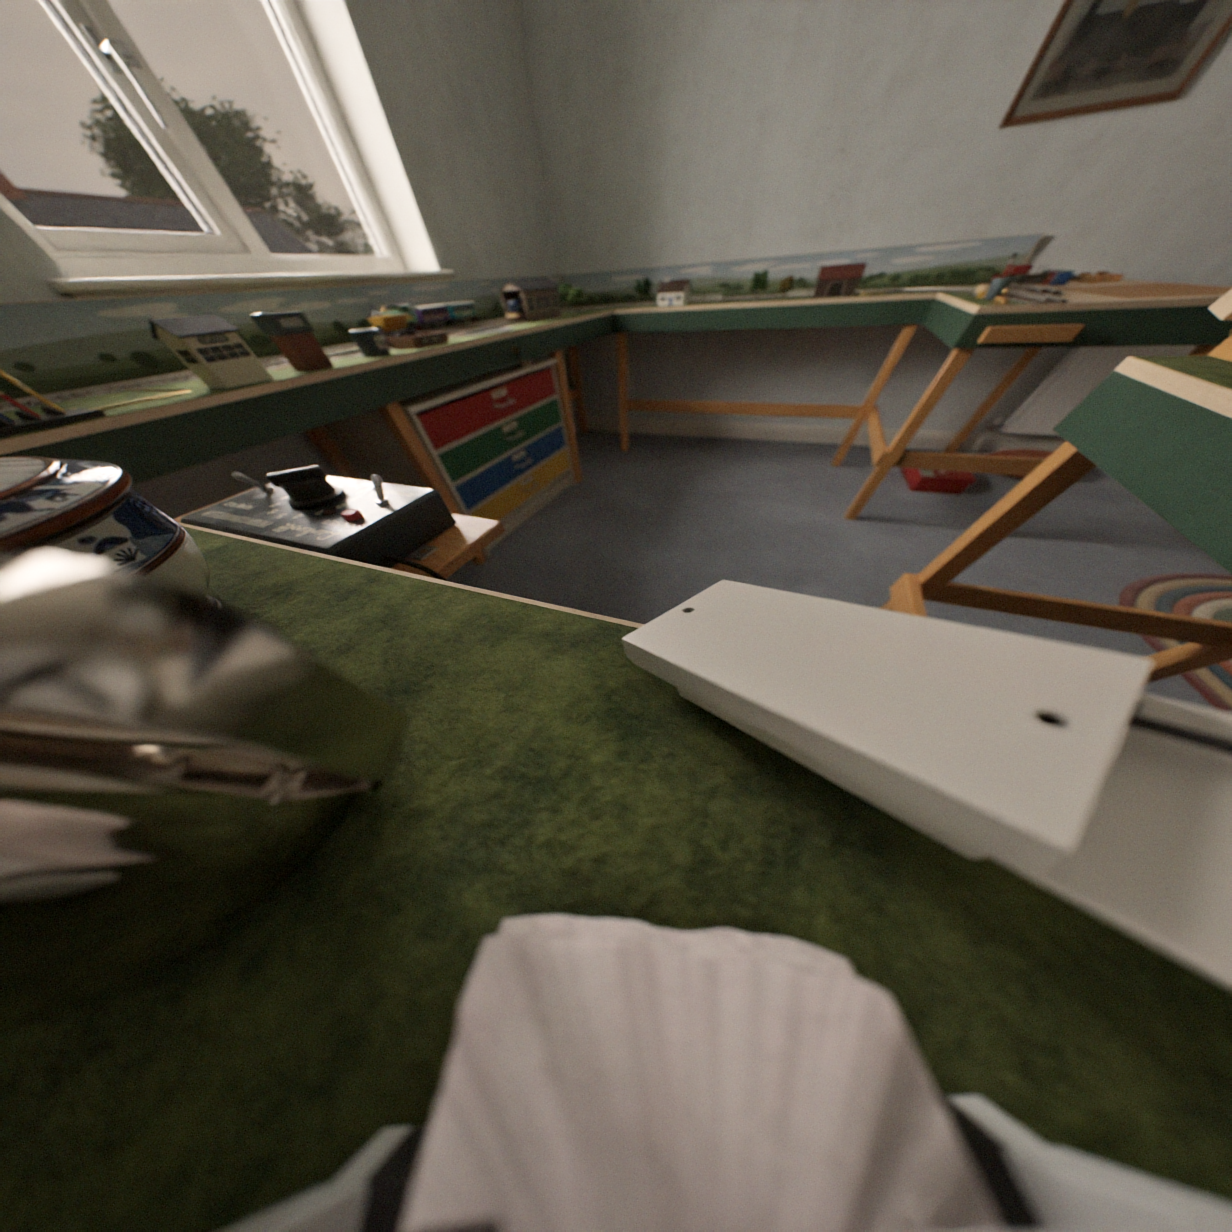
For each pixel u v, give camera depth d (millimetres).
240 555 217
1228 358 411
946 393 1906
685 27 1296
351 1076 69
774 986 53
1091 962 74
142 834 60
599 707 125
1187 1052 65
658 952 57
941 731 64
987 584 1248
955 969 75
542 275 1929
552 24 1380
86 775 54
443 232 1390
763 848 92
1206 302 834
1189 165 1205
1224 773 57
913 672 77
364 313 1216
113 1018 77
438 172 1304
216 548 225
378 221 1319
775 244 1664
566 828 98
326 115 1118
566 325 1477
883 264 1590
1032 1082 64
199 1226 59
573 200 1764
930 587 788
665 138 1516
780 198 1548
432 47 1167
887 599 1222
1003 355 1719
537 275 1897
